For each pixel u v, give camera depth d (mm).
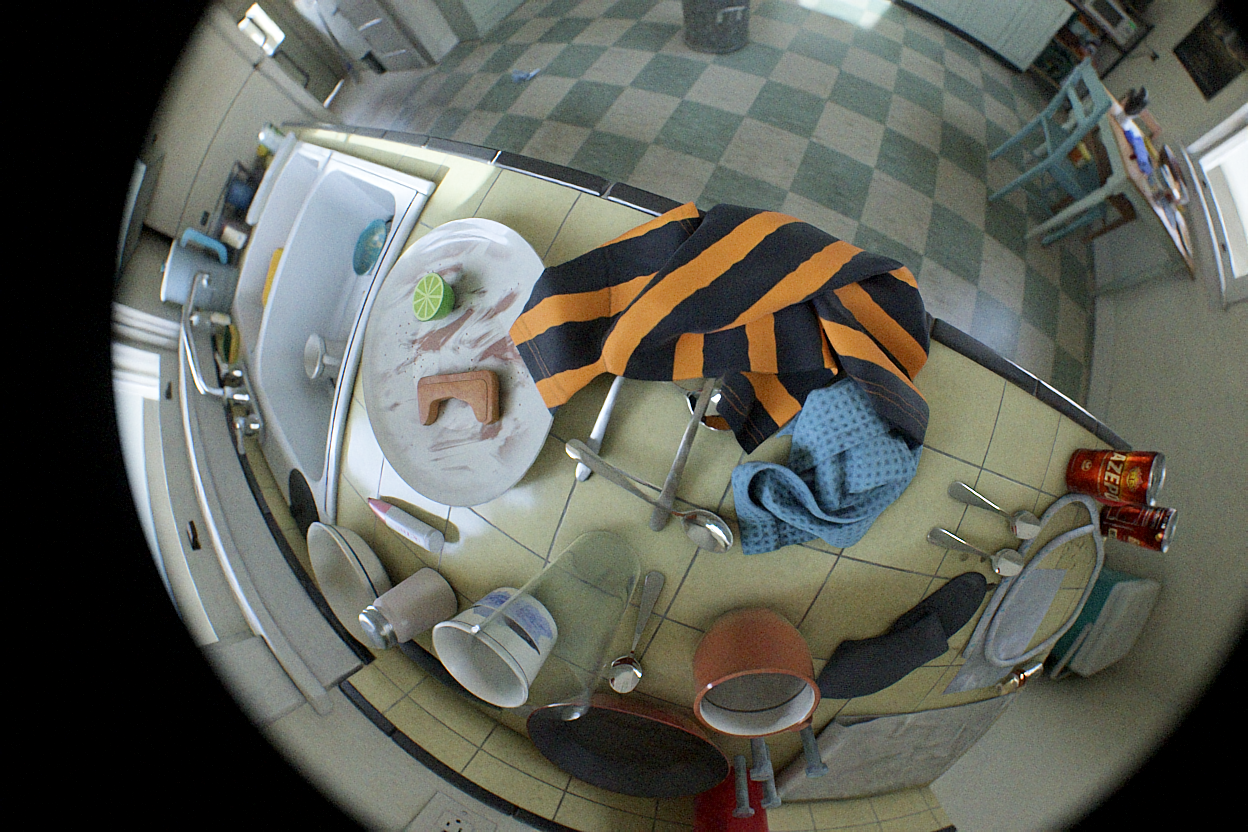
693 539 230
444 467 226
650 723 194
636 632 211
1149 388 731
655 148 1316
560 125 1349
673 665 214
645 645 218
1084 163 808
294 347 328
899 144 1339
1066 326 1202
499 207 282
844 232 1256
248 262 286
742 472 206
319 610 135
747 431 246
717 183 1286
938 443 248
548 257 273
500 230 248
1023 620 206
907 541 234
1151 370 740
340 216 369
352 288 446
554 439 248
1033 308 1215
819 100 1374
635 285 258
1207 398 361
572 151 1320
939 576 226
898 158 1324
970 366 258
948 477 242
